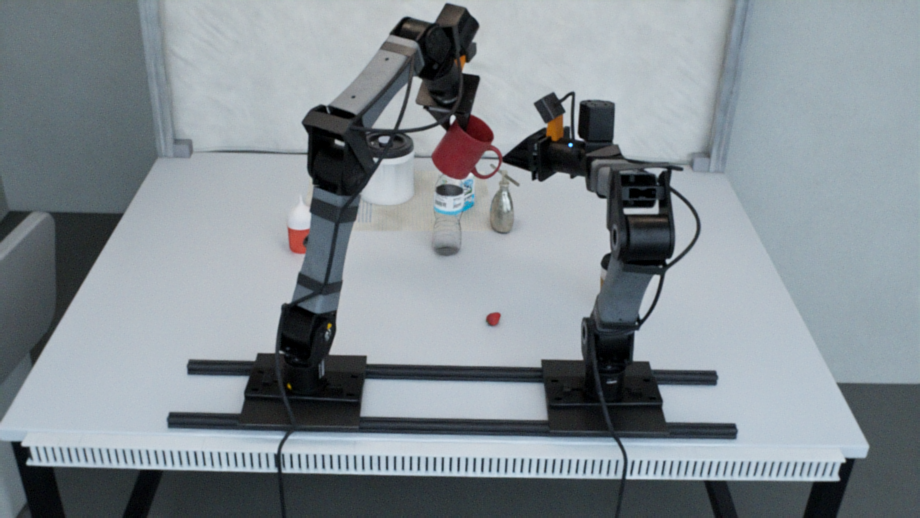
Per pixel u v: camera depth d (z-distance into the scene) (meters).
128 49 3.474
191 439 1.551
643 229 1.345
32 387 1.642
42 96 3.561
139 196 2.243
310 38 2.325
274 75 2.366
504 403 1.650
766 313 1.908
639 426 1.568
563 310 1.896
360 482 2.598
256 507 2.507
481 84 2.388
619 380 1.590
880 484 2.643
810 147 2.619
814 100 2.551
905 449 2.769
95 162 3.697
